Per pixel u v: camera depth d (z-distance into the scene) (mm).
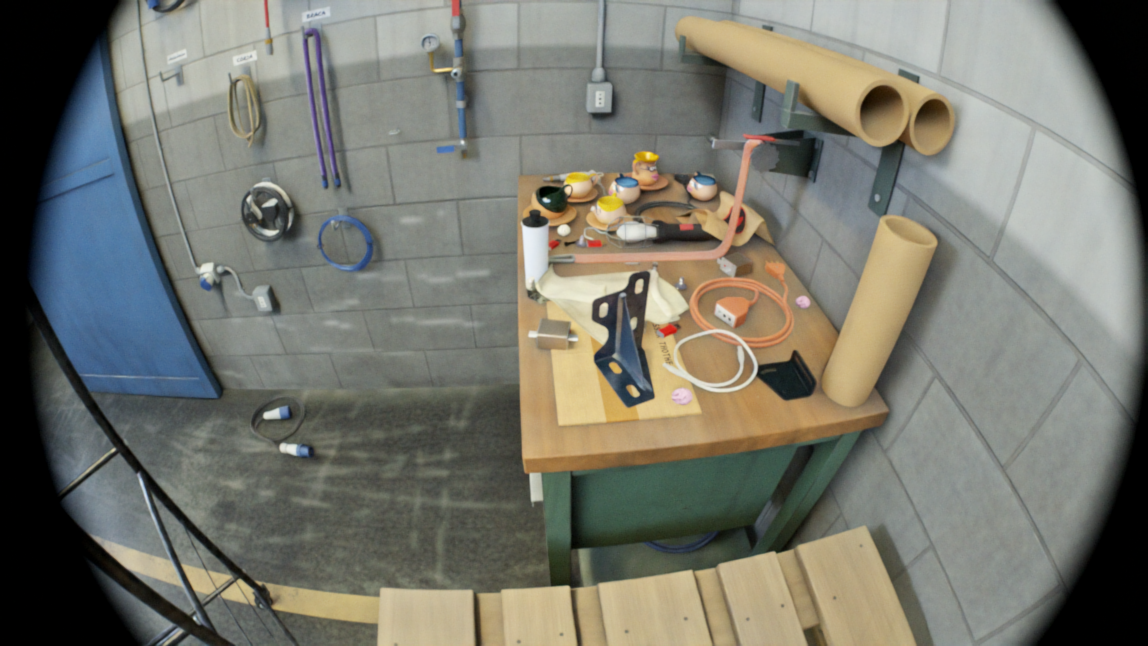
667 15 1206
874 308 629
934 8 496
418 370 1877
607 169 1482
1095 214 310
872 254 619
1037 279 414
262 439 1625
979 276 521
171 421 1620
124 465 1370
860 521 792
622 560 1206
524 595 634
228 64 1069
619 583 655
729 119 1350
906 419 687
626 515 905
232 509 1357
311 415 1765
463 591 631
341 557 1301
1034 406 416
